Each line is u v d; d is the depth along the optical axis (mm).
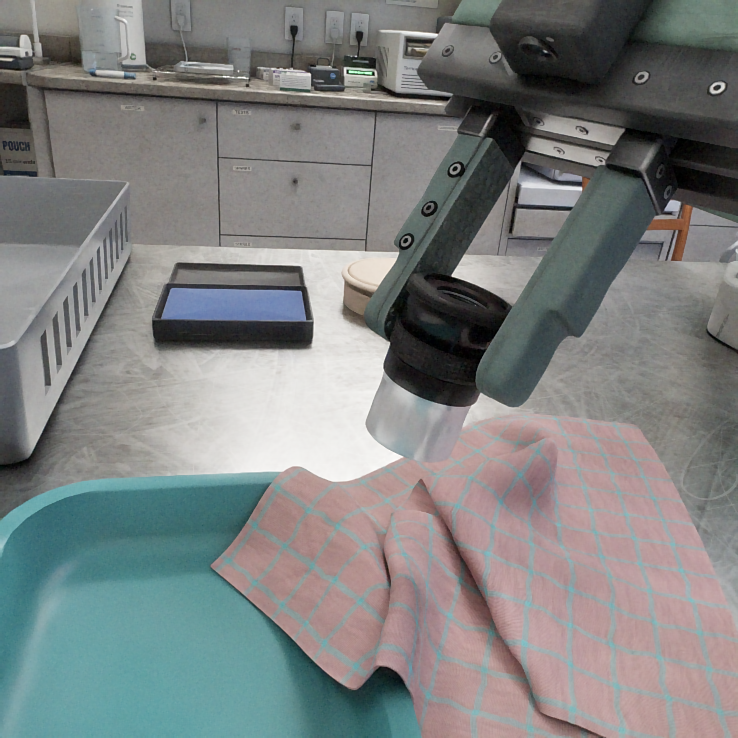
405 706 187
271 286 521
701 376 470
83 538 262
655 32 182
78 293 407
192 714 208
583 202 192
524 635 237
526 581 257
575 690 224
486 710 220
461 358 201
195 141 2173
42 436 342
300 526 262
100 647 227
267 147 2215
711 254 2650
